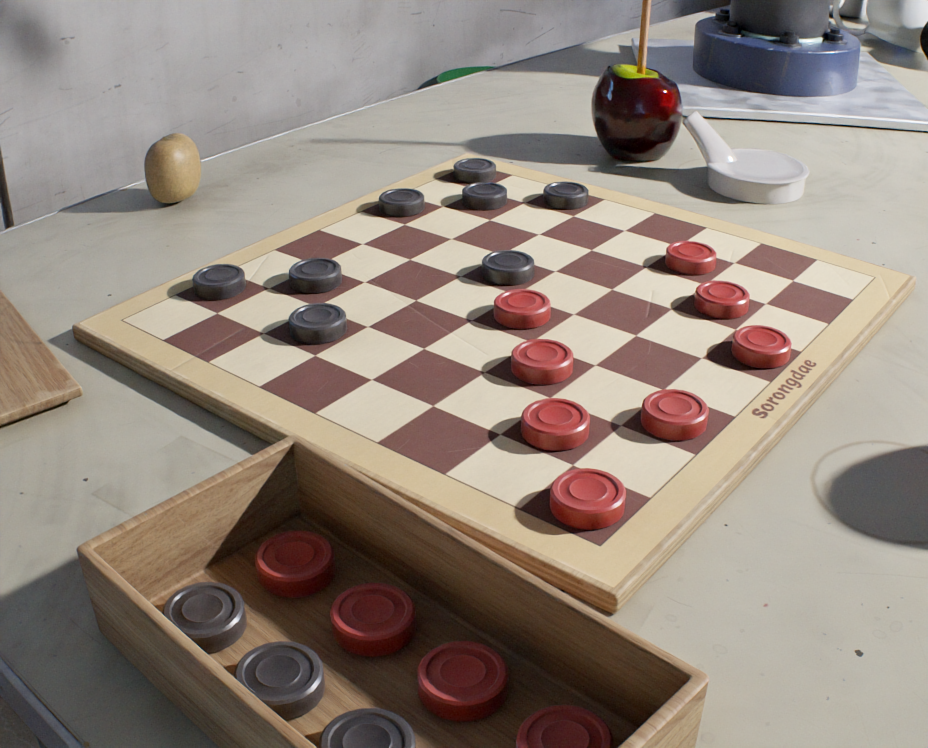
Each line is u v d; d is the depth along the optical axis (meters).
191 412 0.530
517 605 0.367
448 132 0.910
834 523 0.447
